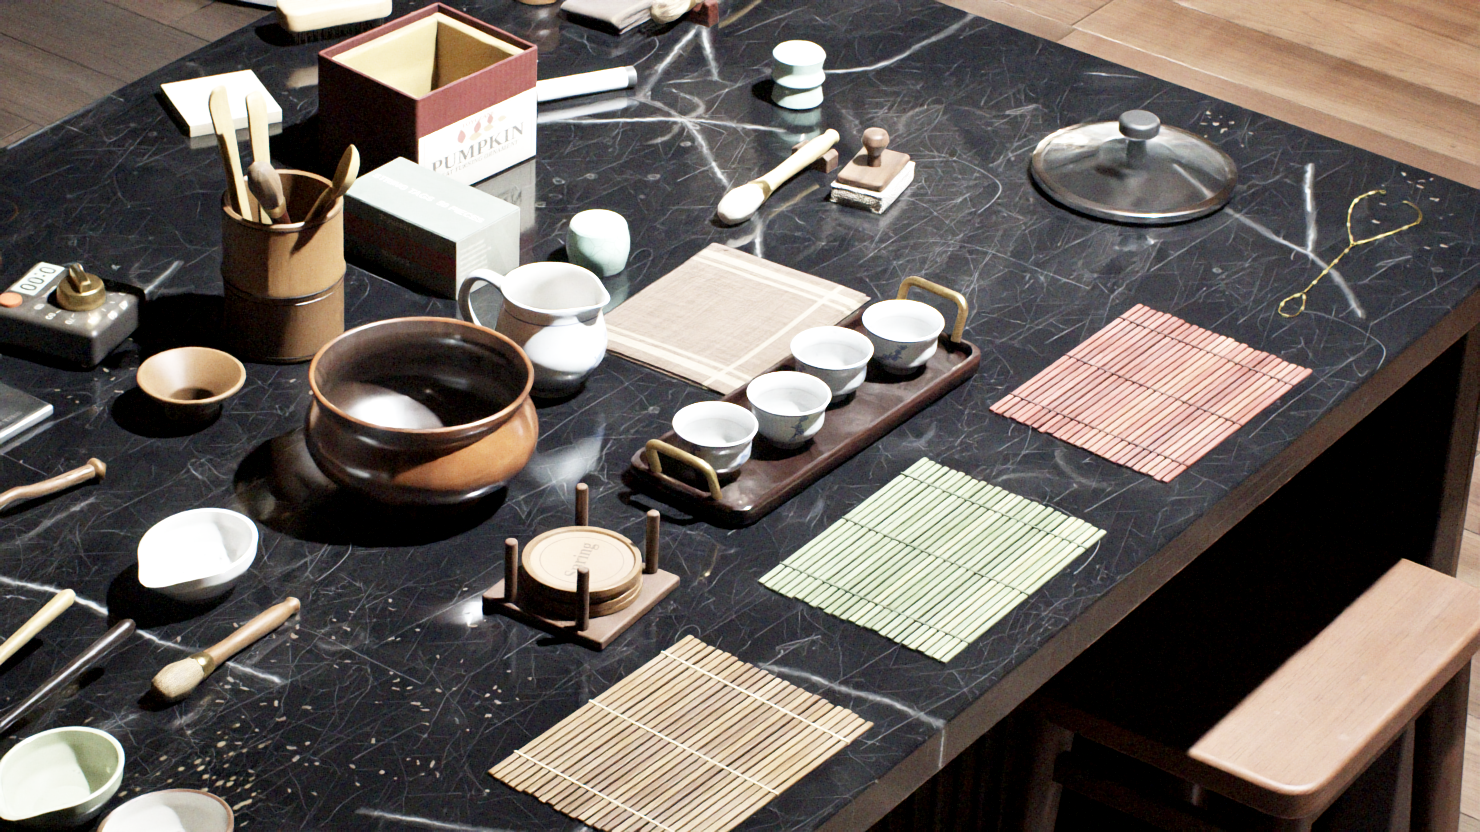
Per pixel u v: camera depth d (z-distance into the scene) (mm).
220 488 2799
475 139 3160
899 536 2776
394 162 3100
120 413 2876
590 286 2912
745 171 3215
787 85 3295
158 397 2839
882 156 3194
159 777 2518
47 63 5183
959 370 2939
